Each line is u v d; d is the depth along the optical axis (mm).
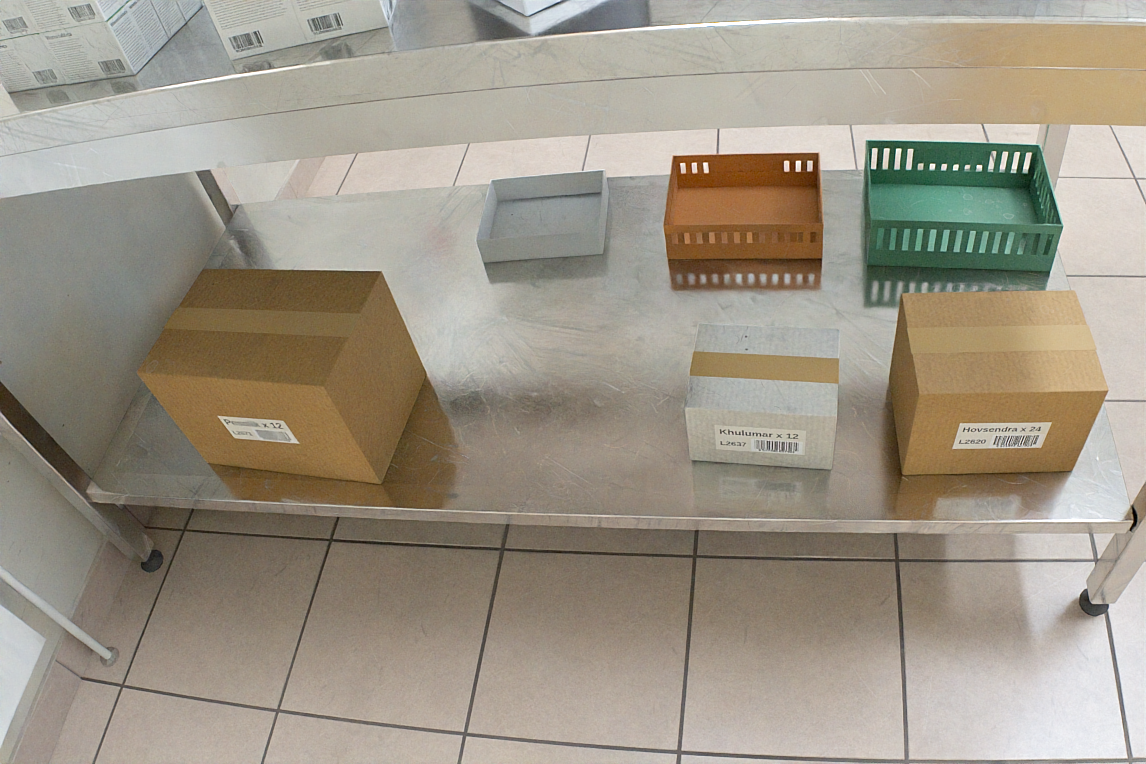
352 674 1295
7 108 699
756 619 1245
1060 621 1152
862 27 539
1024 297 1013
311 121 690
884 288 1275
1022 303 1008
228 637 1368
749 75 608
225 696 1302
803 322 1260
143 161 743
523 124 669
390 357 1204
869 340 1219
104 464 1323
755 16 555
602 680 1227
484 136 682
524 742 1189
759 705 1165
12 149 714
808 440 1061
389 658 1302
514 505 1148
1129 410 1341
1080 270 1547
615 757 1154
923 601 1213
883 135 1885
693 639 1243
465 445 1224
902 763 1080
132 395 1521
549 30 585
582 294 1372
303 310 1140
